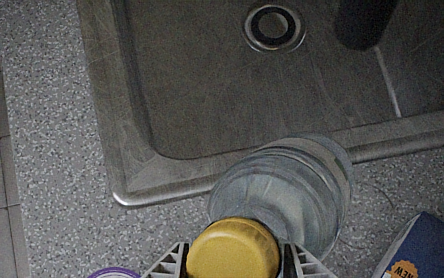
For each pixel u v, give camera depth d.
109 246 0.567
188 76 0.785
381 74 0.772
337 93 0.769
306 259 0.220
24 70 0.611
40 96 0.603
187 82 0.783
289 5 0.798
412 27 0.683
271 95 0.773
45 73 0.609
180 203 0.572
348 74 0.774
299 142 0.311
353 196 0.565
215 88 0.779
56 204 0.578
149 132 0.732
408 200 0.561
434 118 0.575
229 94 0.776
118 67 0.603
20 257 1.511
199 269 0.210
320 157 0.294
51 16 0.623
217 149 0.761
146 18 0.806
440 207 0.558
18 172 0.587
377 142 0.572
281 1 0.800
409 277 0.487
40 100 0.602
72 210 0.576
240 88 0.777
